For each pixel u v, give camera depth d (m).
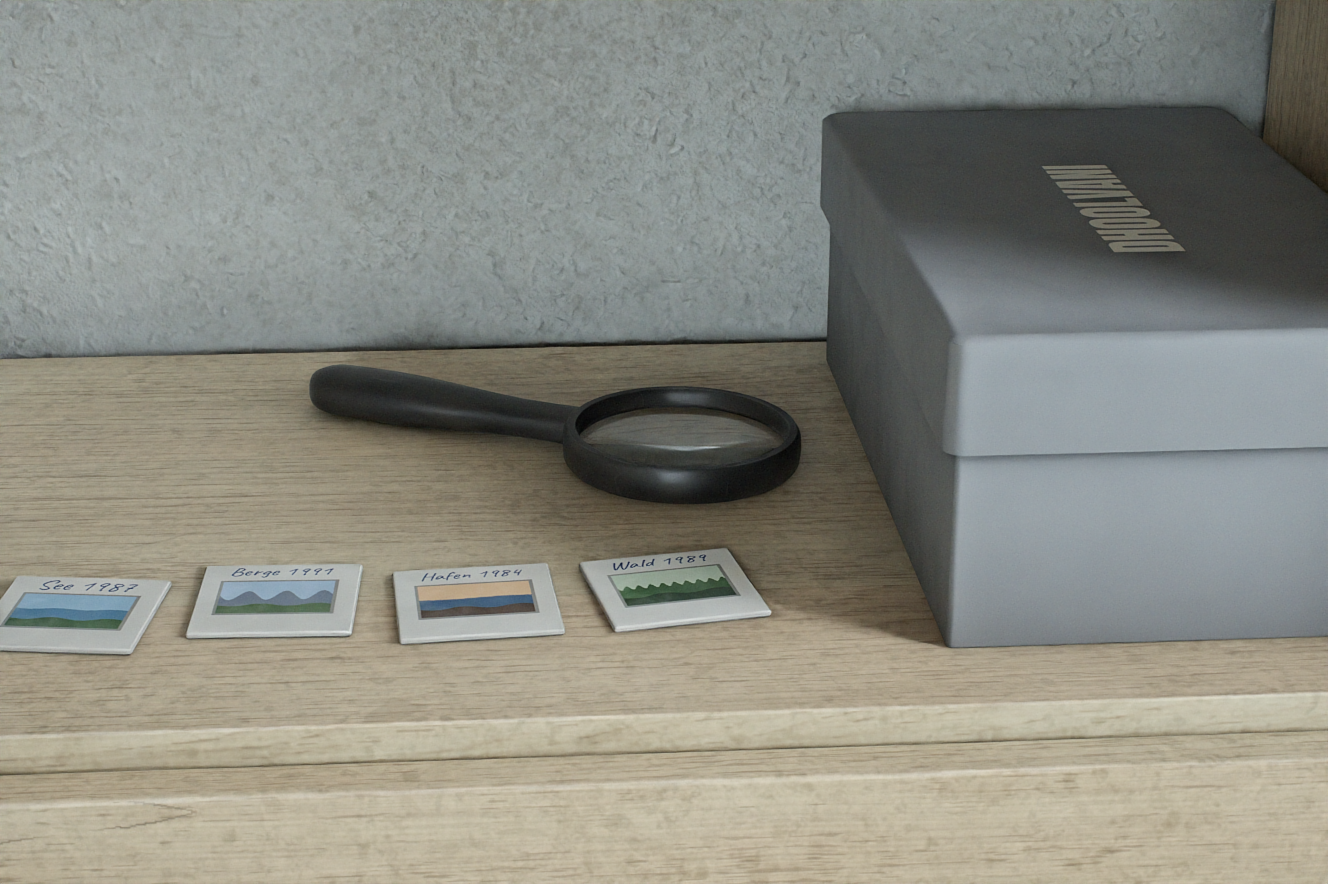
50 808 0.676
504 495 0.853
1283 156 0.965
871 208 0.835
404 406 0.901
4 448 0.891
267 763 0.698
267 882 0.690
